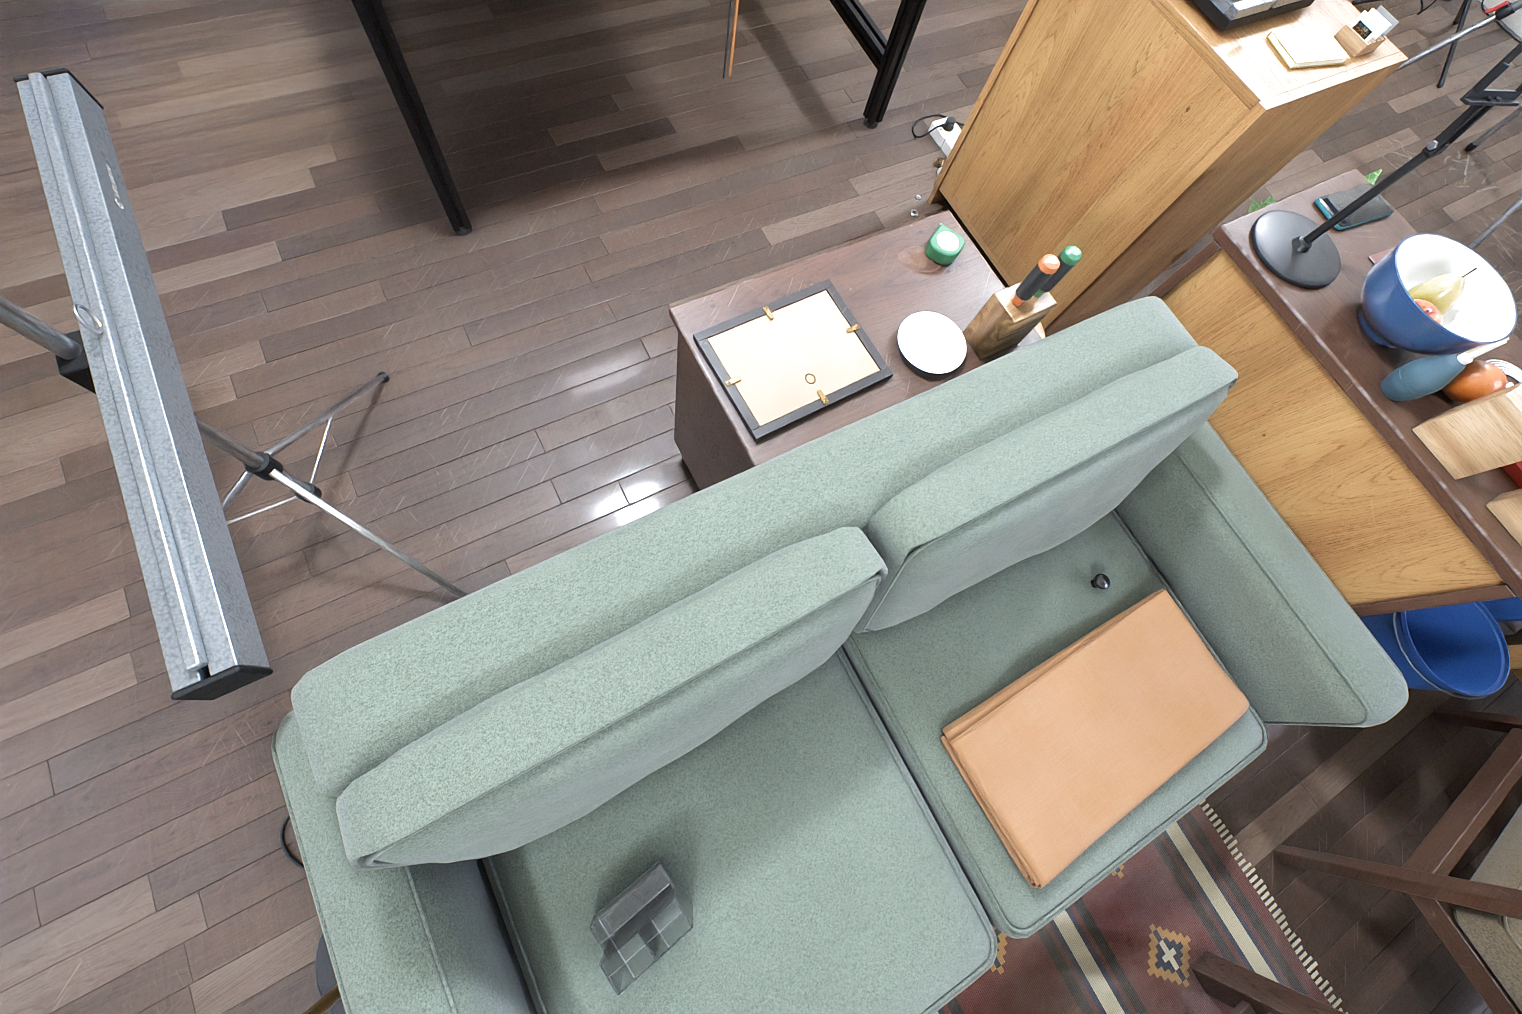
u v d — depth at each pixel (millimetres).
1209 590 1147
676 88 2040
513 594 706
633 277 1770
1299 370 1035
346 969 702
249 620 731
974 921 962
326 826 740
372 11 1188
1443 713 1630
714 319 1031
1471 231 2357
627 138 1939
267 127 1770
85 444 1415
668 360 1695
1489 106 802
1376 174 1681
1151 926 1379
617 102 1984
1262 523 1068
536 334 1667
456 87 1914
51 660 1266
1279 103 1145
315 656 1335
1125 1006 1319
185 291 1571
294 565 1390
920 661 1074
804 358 1014
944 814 1018
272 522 1414
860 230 1944
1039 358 921
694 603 697
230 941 1156
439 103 1884
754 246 1866
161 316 846
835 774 992
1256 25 1220
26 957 1110
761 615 690
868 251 1124
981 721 1018
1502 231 2383
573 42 2046
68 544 1342
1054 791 997
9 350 1462
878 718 1055
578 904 886
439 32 1980
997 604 1125
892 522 772
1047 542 1053
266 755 1262
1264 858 1467
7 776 1193
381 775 597
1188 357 915
